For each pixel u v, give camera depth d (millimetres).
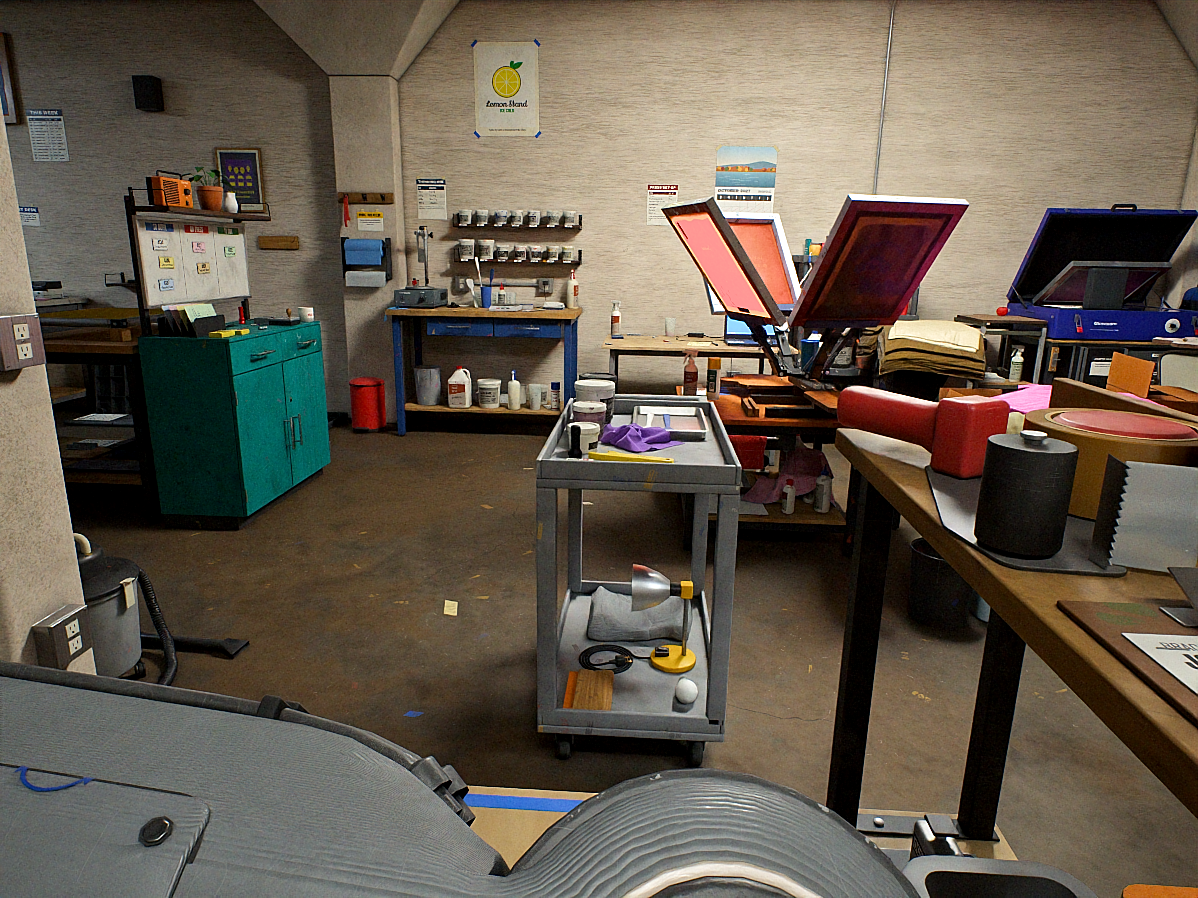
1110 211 4802
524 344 5715
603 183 5394
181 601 2808
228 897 102
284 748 128
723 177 5330
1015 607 339
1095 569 360
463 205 5494
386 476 4409
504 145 5374
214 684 2277
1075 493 430
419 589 2940
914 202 2766
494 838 720
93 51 5398
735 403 3536
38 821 107
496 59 5237
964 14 4986
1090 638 299
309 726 140
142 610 2734
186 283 3596
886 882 107
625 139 5312
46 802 109
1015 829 1748
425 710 2165
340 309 5741
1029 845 1701
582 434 1899
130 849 105
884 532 657
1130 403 537
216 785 117
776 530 3324
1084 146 5133
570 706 1898
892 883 107
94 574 2118
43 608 1622
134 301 5830
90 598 2043
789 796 118
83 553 2111
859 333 5520
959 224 5307
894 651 2533
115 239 5721
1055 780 1916
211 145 5505
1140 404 527
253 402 3523
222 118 5454
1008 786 1891
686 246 3436
